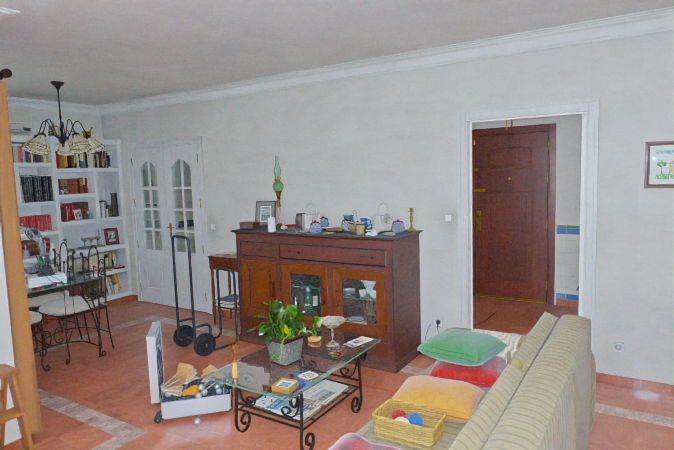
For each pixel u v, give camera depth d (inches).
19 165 217.92
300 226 188.01
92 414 137.02
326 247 168.22
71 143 186.50
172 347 189.09
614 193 139.83
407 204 174.36
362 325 164.05
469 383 97.88
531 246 232.97
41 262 176.42
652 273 136.89
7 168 120.61
